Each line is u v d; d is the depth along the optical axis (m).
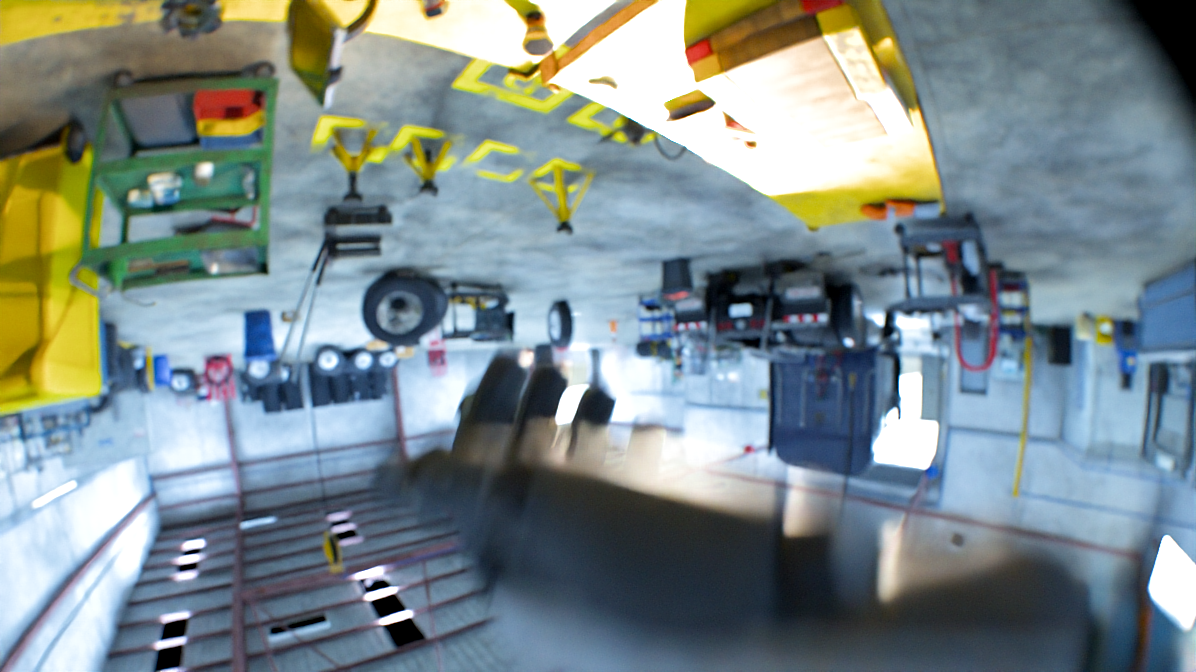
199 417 17.612
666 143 2.150
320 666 9.497
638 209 3.362
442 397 24.782
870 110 0.425
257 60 1.100
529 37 0.384
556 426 0.213
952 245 2.434
